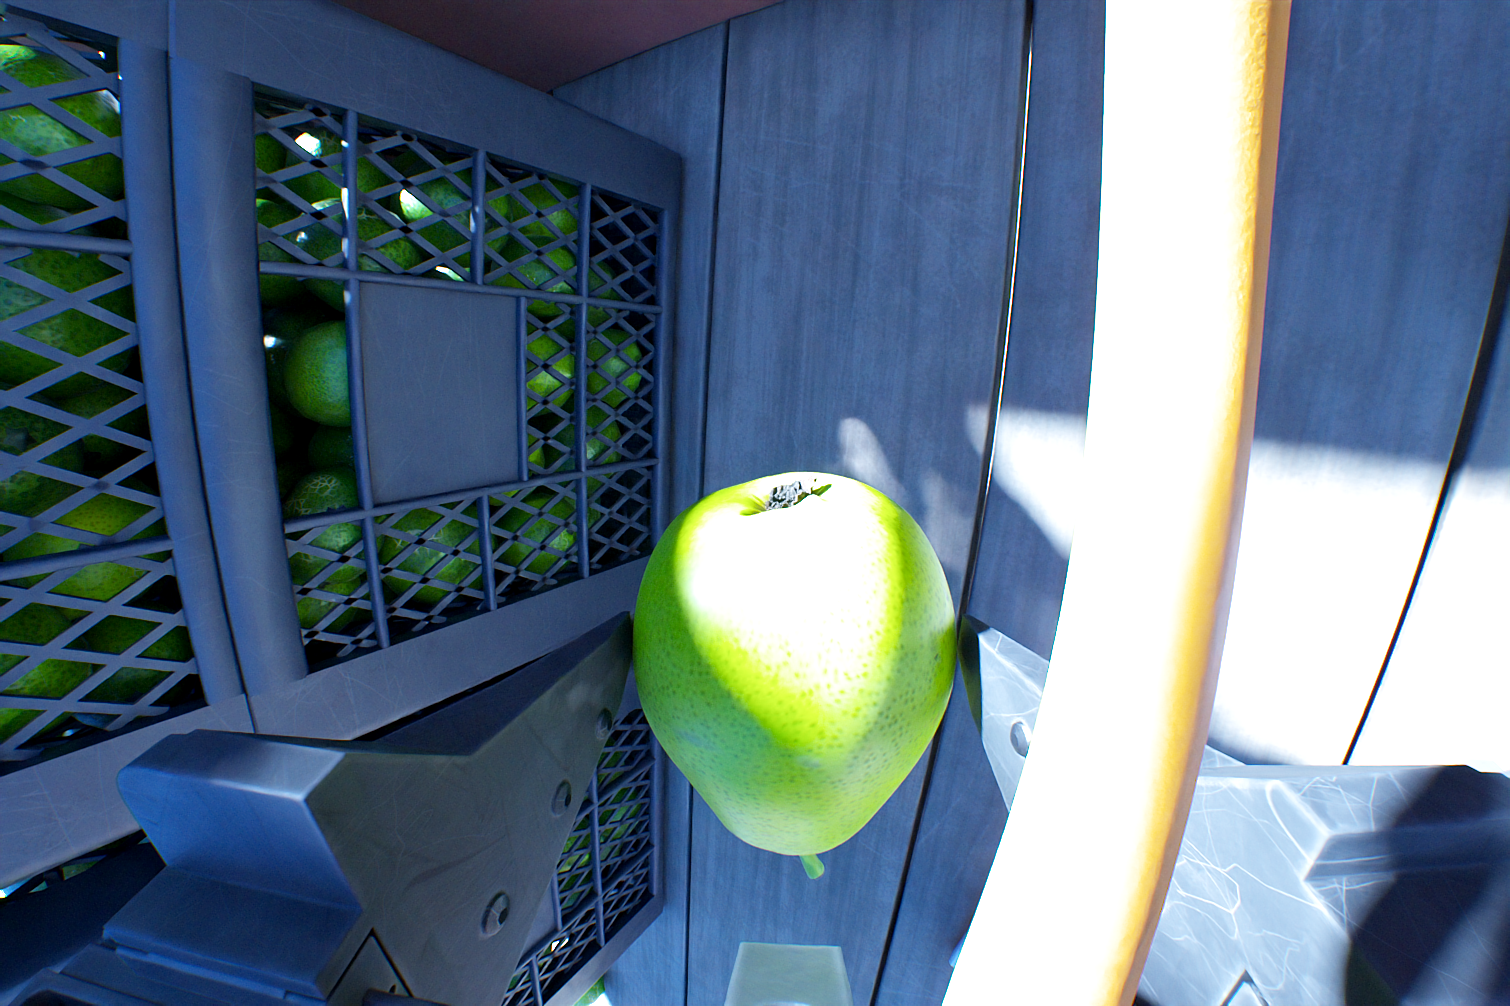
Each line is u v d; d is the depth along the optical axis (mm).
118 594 175
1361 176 192
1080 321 268
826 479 122
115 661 175
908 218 311
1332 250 203
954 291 303
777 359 376
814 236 347
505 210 300
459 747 70
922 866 364
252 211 189
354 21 203
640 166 357
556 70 430
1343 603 216
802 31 327
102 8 142
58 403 204
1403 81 178
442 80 240
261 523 210
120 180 171
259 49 179
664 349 408
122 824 174
